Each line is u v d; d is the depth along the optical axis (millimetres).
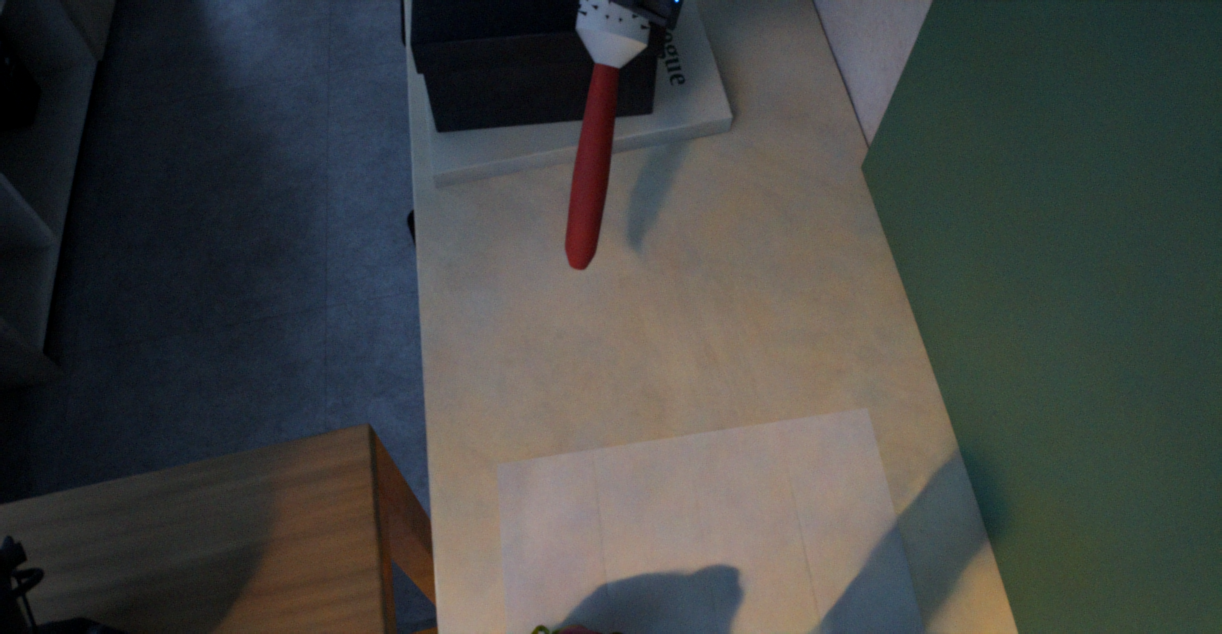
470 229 623
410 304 1609
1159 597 360
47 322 1542
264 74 1872
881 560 518
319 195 1720
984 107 470
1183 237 325
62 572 499
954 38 492
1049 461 446
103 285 1605
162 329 1565
